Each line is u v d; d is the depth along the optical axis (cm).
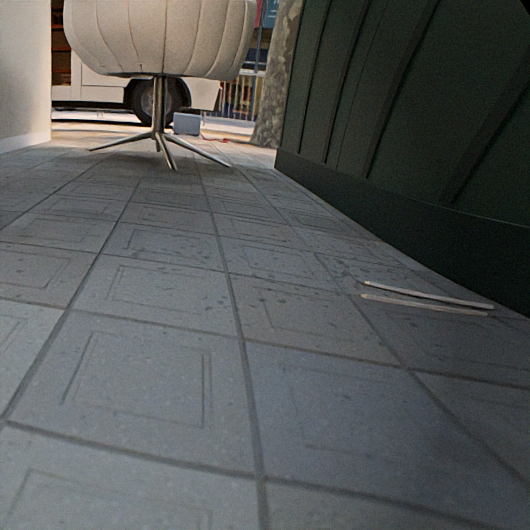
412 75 71.6
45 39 212.4
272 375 35.2
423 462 24.2
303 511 21.9
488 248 49.6
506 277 46.6
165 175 134.6
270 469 25.4
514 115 49.8
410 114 70.7
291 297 49.8
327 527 20.6
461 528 19.9
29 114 210.0
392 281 55.0
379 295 50.3
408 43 73.5
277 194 116.5
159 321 44.9
